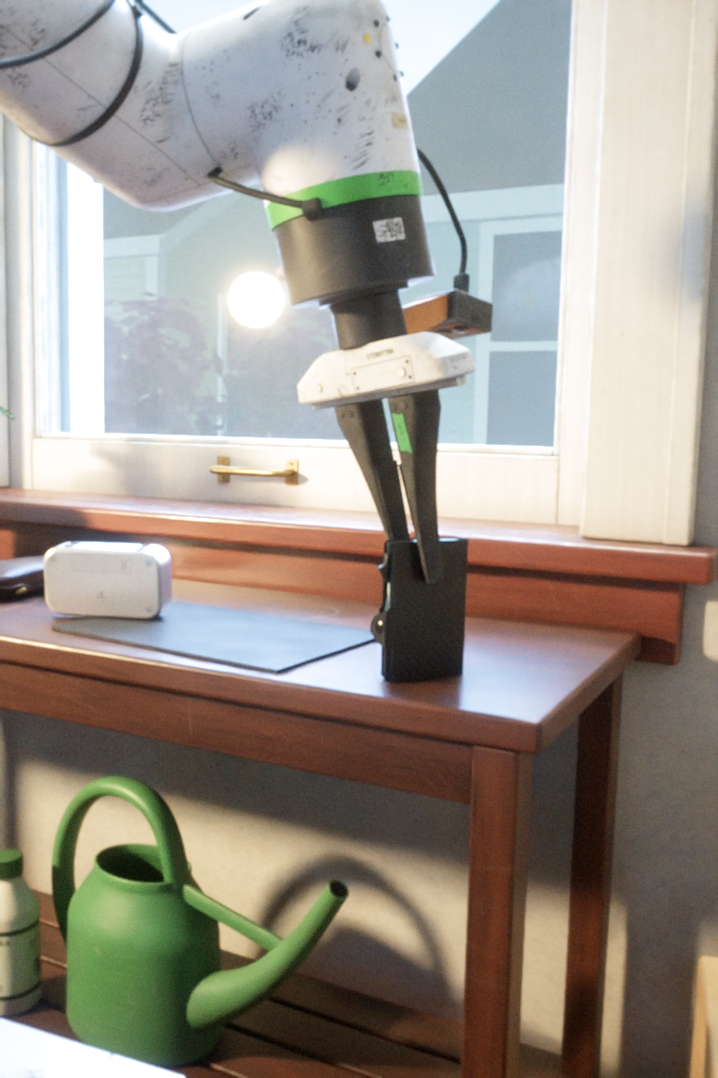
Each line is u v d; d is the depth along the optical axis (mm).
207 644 770
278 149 601
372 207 599
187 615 883
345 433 684
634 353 866
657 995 930
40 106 574
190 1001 903
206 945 914
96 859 961
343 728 674
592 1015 892
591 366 885
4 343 1365
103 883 934
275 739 700
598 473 890
